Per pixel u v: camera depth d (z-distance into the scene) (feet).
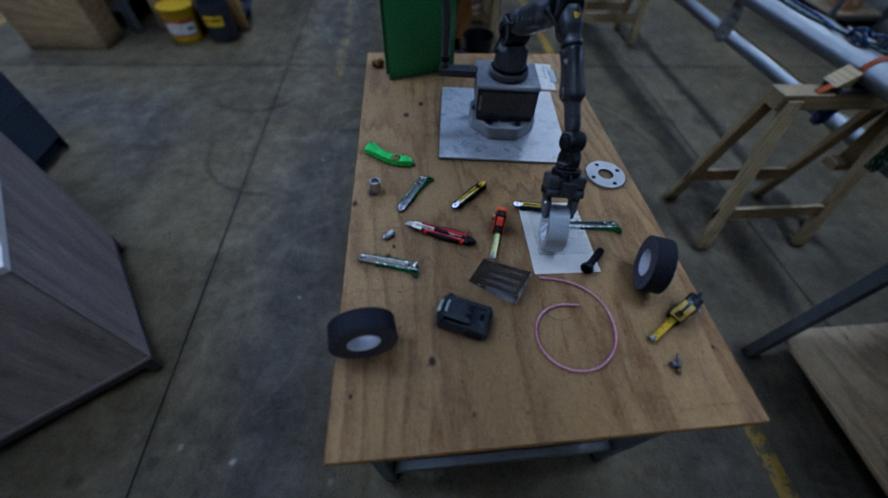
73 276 4.109
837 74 4.985
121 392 4.813
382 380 2.515
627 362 2.680
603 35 12.452
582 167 4.020
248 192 7.141
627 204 3.697
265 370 5.076
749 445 4.791
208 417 4.681
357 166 3.850
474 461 3.927
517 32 3.410
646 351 2.740
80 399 4.481
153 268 5.989
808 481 4.570
